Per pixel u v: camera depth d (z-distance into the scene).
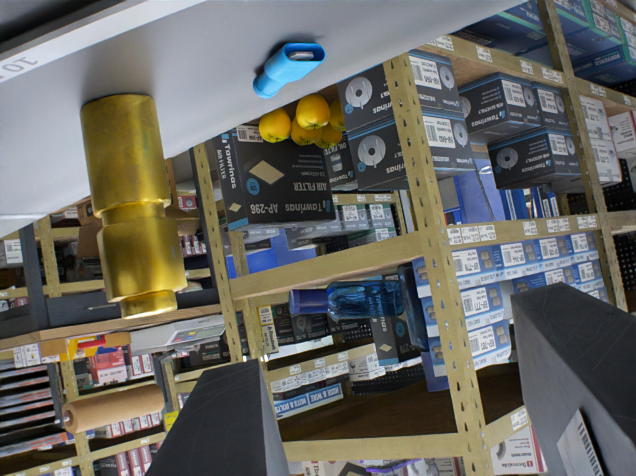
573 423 0.055
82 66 0.163
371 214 3.809
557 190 2.241
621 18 2.819
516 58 1.848
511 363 2.278
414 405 2.044
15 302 3.834
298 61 0.175
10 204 0.286
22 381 3.771
